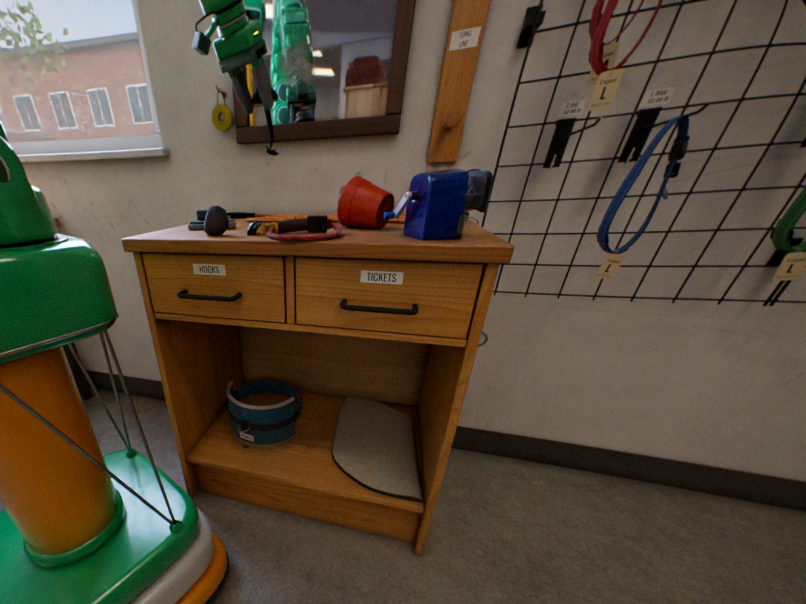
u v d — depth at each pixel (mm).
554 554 913
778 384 917
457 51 783
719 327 894
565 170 834
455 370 693
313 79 885
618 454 1105
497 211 908
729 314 877
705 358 931
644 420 1043
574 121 755
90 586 622
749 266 790
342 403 1237
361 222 725
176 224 1196
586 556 909
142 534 710
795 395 919
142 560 663
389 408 1202
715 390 959
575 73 727
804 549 937
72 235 1347
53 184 1267
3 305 432
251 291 705
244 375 1395
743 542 951
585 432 1110
